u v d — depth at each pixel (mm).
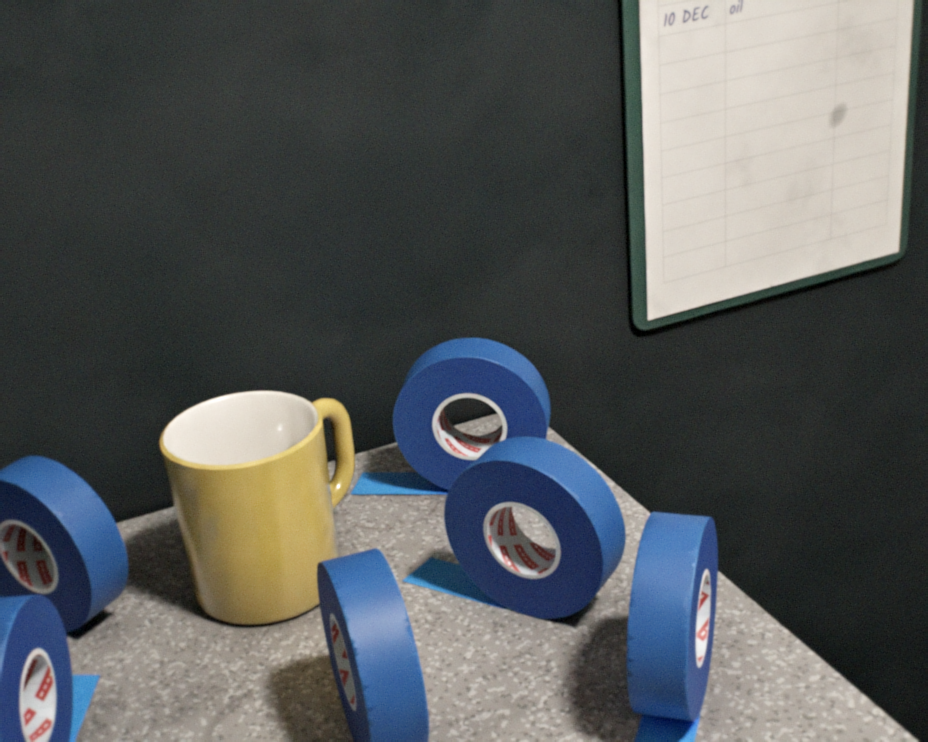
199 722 636
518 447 667
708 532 604
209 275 778
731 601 688
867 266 982
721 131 885
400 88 787
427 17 778
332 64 764
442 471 797
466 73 801
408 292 837
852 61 909
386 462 845
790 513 1046
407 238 823
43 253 734
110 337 767
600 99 845
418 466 798
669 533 587
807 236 947
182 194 755
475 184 830
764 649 652
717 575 645
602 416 935
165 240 760
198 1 721
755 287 944
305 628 696
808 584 1083
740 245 925
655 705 582
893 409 1053
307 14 748
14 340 744
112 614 721
